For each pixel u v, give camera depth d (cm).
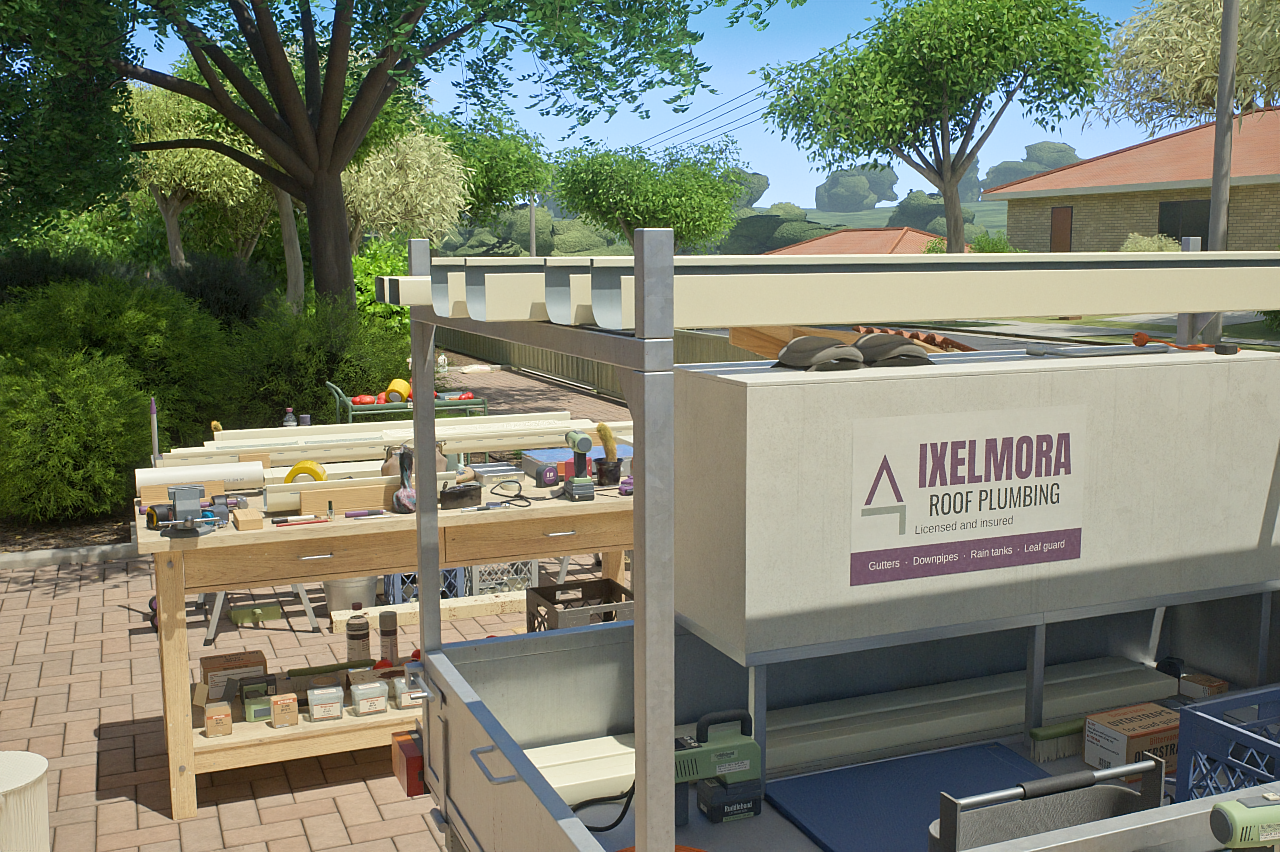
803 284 168.0
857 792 269.7
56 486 757.3
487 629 575.6
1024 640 339.6
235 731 396.3
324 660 533.1
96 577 670.2
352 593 588.1
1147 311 190.6
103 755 433.7
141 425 775.5
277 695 410.3
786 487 261.6
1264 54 2286.0
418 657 455.1
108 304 898.3
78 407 753.5
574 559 704.6
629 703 296.9
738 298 164.6
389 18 1384.1
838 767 282.4
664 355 151.3
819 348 277.2
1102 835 188.3
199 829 377.8
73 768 422.8
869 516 270.3
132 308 903.0
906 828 253.5
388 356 915.5
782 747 286.2
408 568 402.5
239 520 377.1
